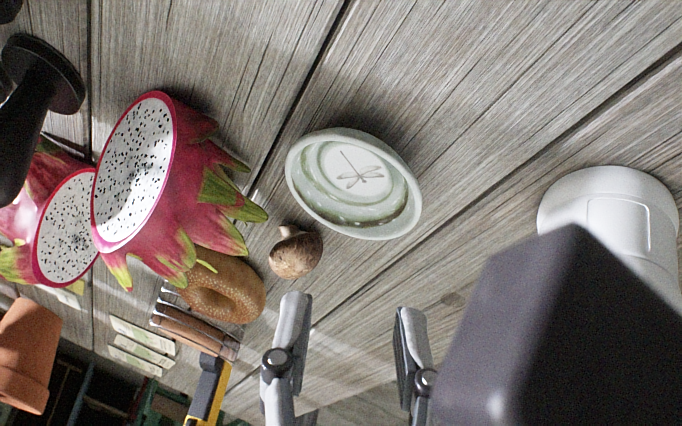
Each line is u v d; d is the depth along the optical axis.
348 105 0.317
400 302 0.501
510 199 0.339
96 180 0.367
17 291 0.913
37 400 0.888
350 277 0.492
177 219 0.328
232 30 0.298
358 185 0.360
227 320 0.572
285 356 0.184
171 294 0.675
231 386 0.971
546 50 0.250
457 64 0.271
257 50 0.304
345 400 4.039
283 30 0.287
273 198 0.424
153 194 0.321
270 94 0.329
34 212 0.413
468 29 0.254
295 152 0.325
